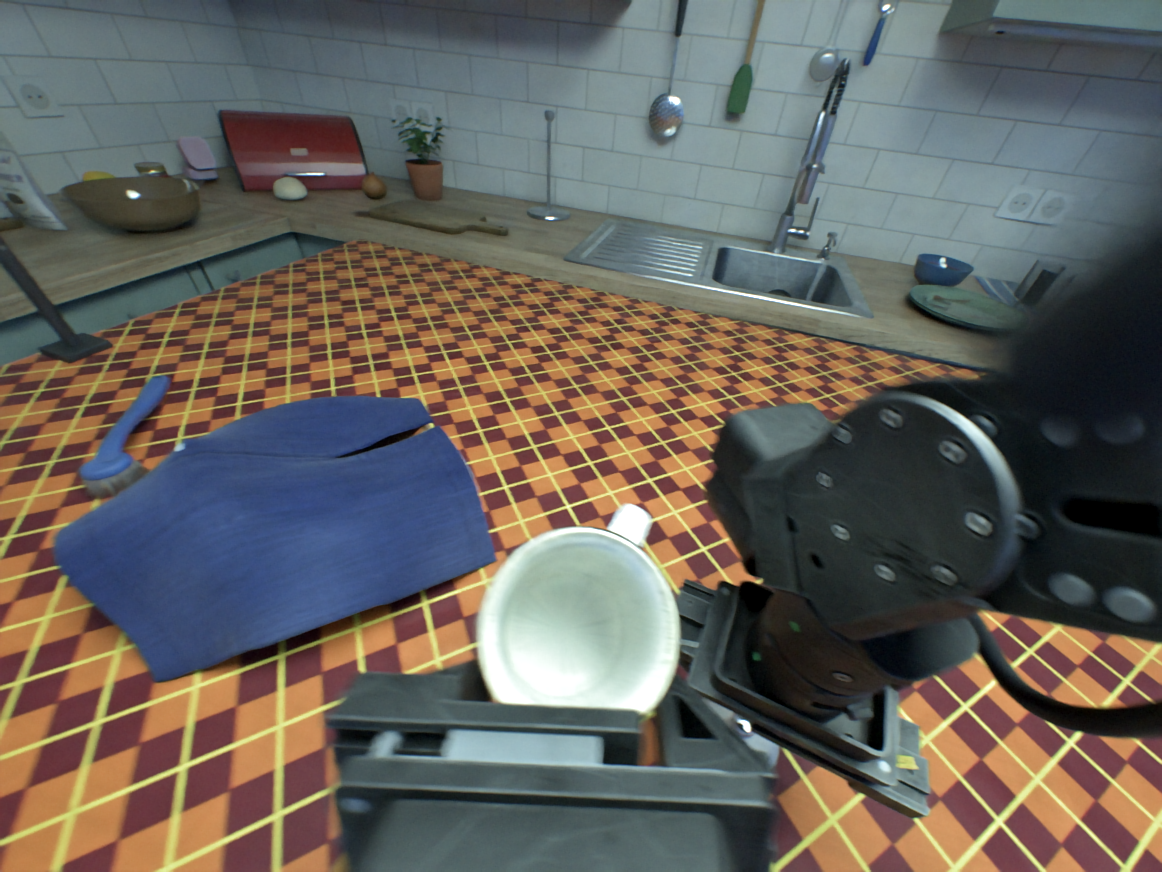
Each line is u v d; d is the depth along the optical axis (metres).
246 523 0.350
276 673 0.363
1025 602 0.101
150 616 0.344
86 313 0.906
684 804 0.101
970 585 0.101
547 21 1.292
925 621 0.121
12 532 0.437
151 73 1.341
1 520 0.446
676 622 0.169
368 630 0.396
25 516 0.452
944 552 0.106
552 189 1.575
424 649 0.387
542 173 1.551
